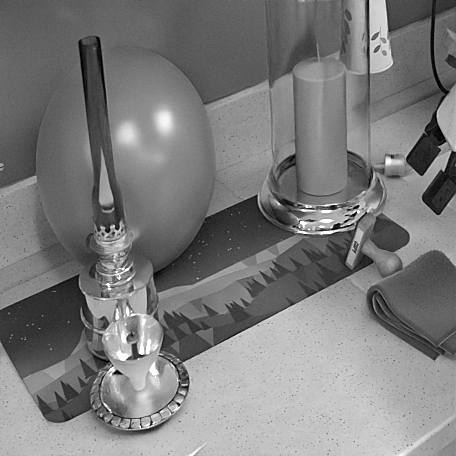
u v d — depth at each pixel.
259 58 1.523
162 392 1.069
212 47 1.463
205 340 1.162
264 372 1.109
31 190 1.328
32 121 1.320
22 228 1.337
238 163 1.534
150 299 1.132
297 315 1.193
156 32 1.397
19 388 1.120
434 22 1.612
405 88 1.711
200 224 1.248
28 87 1.302
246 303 1.217
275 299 1.218
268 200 1.379
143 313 1.124
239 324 1.182
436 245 1.293
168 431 1.041
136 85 1.166
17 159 1.324
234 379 1.103
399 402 1.046
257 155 1.551
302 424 1.032
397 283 1.162
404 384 1.069
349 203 1.333
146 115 1.154
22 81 1.294
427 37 1.707
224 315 1.200
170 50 1.420
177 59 1.432
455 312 1.127
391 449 0.988
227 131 1.502
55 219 1.200
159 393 1.069
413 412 1.030
